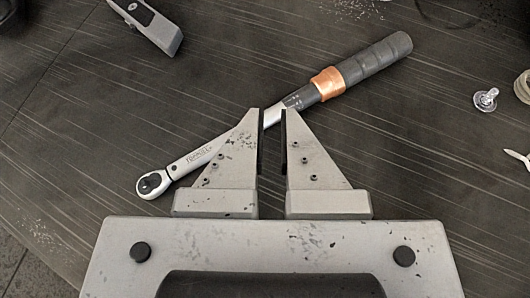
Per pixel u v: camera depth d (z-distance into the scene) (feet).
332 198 0.348
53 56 1.269
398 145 0.927
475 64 0.983
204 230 0.295
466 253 0.797
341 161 0.935
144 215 0.961
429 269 0.264
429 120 0.940
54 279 3.875
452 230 0.823
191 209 0.342
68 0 1.393
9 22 1.282
